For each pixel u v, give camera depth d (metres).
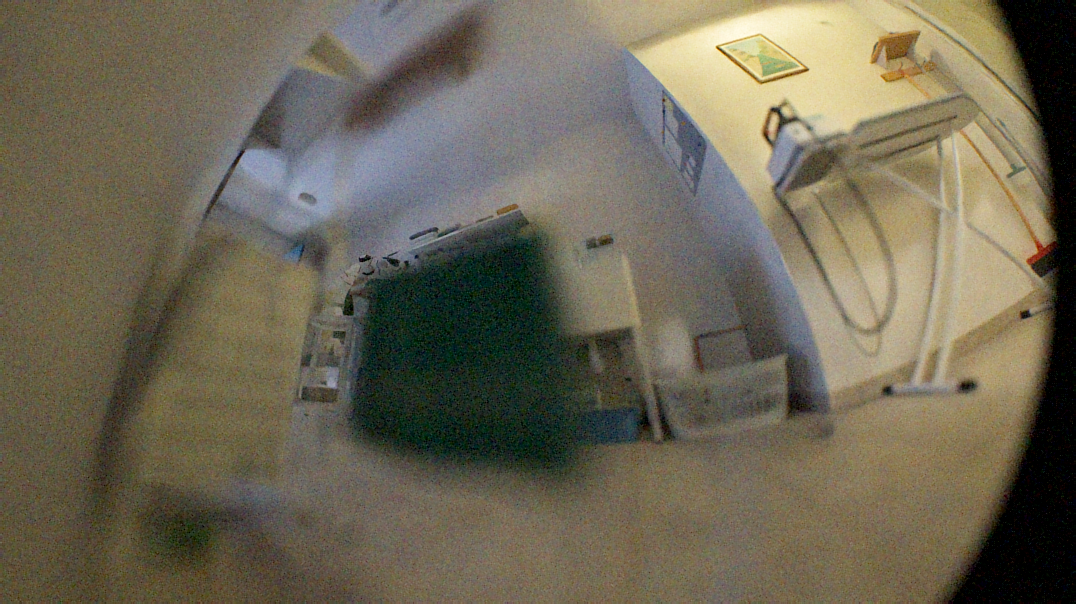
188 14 0.063
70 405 0.078
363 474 0.703
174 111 0.117
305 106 1.036
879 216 0.435
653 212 1.696
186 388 0.319
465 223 2.748
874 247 0.439
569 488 0.155
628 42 1.556
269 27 0.187
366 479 0.662
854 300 0.466
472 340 0.263
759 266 0.876
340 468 0.363
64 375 0.070
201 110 0.173
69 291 0.067
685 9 1.227
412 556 0.310
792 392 0.652
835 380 0.444
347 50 0.893
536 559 0.293
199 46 0.093
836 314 0.505
